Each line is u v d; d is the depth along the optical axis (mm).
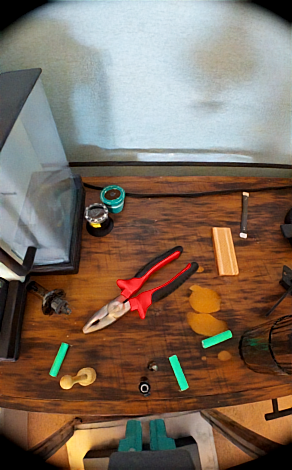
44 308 300
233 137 436
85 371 261
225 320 325
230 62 312
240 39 282
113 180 459
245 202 434
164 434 130
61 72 315
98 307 328
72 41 278
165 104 373
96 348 299
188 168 507
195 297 340
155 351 300
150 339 308
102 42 283
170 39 284
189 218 417
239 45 289
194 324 321
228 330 307
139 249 380
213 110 385
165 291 318
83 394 268
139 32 275
